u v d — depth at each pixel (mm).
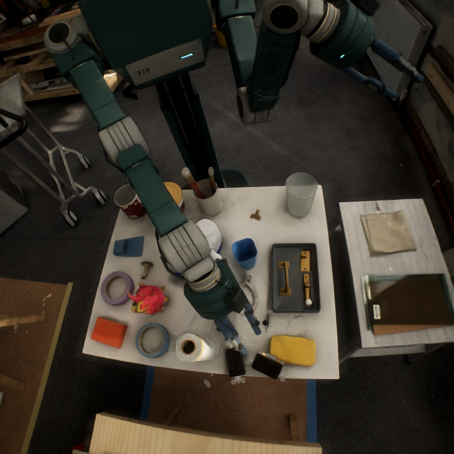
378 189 1649
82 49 552
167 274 813
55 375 1392
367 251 973
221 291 446
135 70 647
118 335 713
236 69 624
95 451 574
